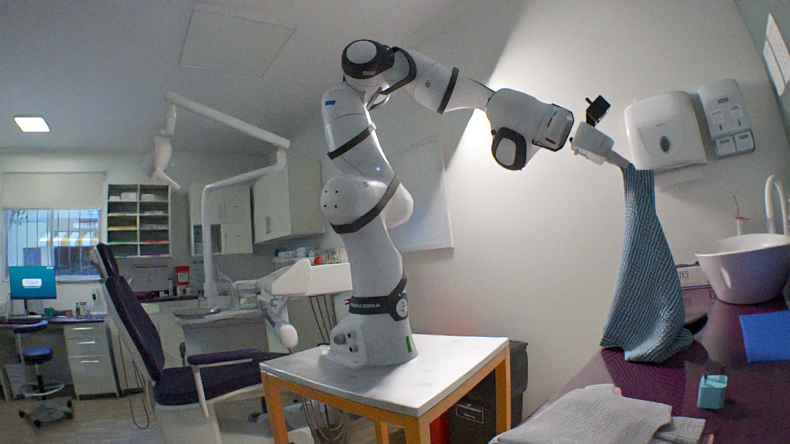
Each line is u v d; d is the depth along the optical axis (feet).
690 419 0.729
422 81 2.472
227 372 4.886
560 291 4.416
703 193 2.840
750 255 1.488
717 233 2.695
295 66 7.288
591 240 4.065
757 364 0.883
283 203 9.622
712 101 2.483
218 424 4.843
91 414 5.909
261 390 5.153
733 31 2.242
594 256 4.024
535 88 4.674
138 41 5.054
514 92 2.160
